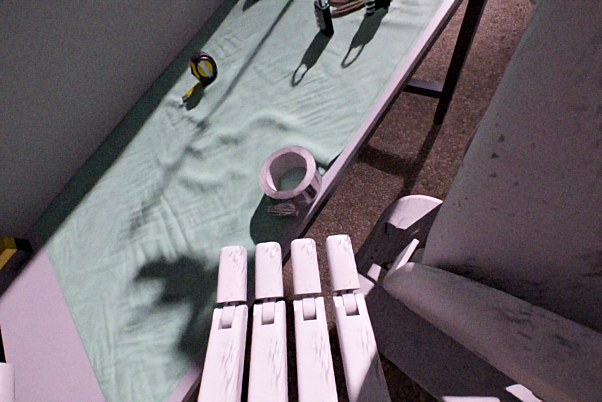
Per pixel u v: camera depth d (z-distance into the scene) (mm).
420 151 1196
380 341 640
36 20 542
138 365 397
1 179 615
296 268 114
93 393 407
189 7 758
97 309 478
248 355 1109
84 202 647
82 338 463
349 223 1182
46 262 604
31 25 540
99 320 465
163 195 542
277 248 121
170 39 758
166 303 425
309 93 502
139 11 670
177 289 428
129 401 377
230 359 93
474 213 59
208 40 756
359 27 527
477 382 545
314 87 504
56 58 591
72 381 433
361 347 92
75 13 581
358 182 1251
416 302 83
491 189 55
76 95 650
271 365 91
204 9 793
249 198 440
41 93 599
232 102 579
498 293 53
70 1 567
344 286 109
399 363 609
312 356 92
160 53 755
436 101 1272
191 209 493
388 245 576
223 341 98
